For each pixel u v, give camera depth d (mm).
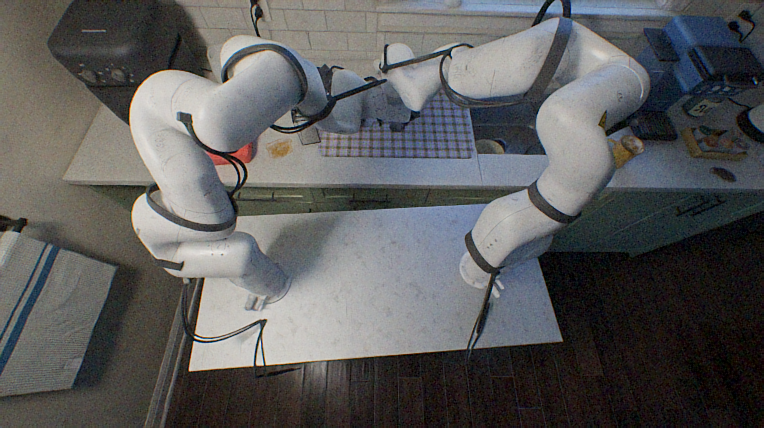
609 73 387
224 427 1460
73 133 1024
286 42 1199
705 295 1808
